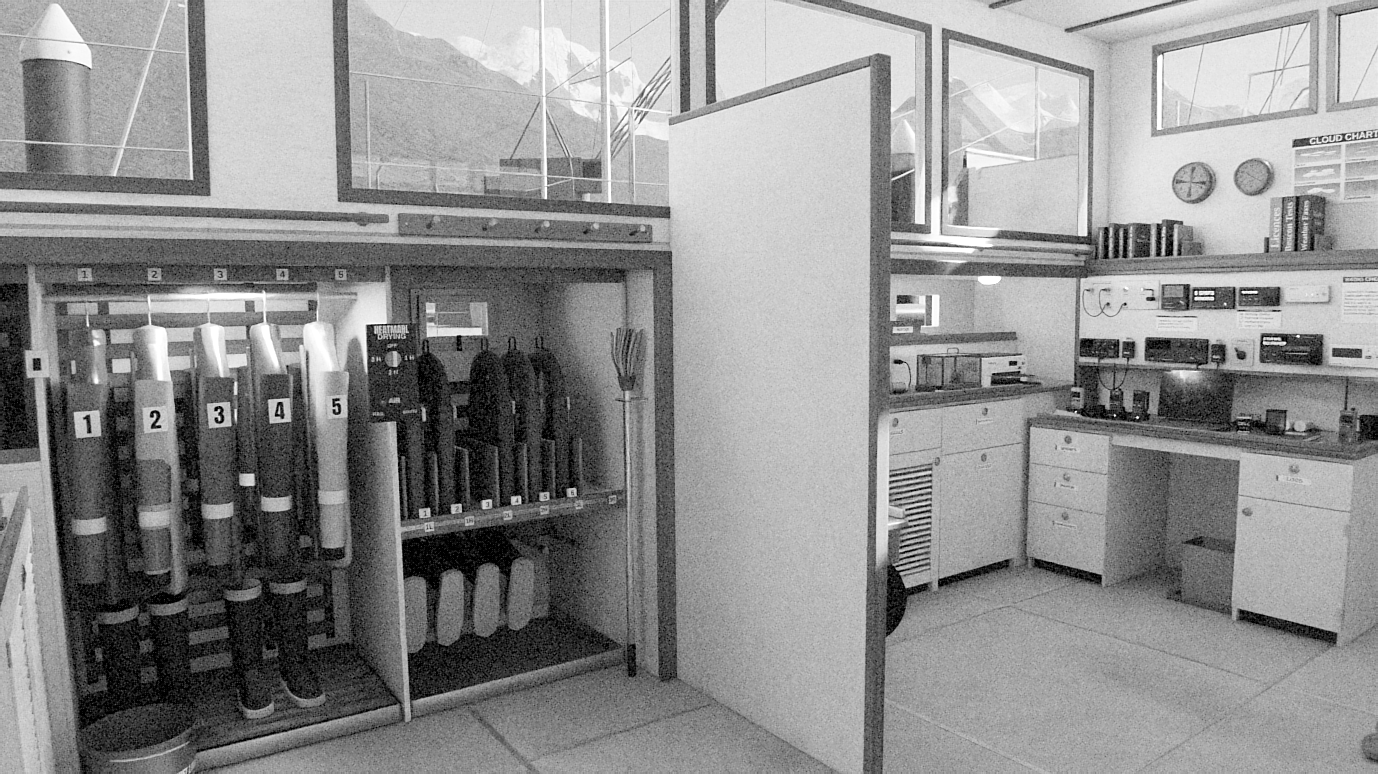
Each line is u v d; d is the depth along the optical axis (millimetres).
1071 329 4821
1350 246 3693
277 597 2855
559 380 3149
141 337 2575
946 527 4099
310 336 2860
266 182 2318
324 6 2365
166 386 2461
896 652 3395
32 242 2017
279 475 2627
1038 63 4182
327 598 3298
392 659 2917
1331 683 2993
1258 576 3532
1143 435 3901
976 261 3990
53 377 2758
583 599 3585
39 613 2198
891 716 2862
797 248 2531
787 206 2554
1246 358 3890
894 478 3879
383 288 2729
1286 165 3880
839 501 2454
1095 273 4456
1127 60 4452
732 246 2774
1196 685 3025
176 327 2949
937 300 5165
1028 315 5037
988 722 2804
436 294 3453
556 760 2603
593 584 3506
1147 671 3157
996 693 3014
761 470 2725
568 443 3191
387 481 2821
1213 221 4164
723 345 2843
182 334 2966
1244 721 2746
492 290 3584
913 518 3964
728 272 2799
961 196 5284
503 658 3361
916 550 4010
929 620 3734
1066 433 4221
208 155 2227
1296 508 3401
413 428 2856
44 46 5712
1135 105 4437
